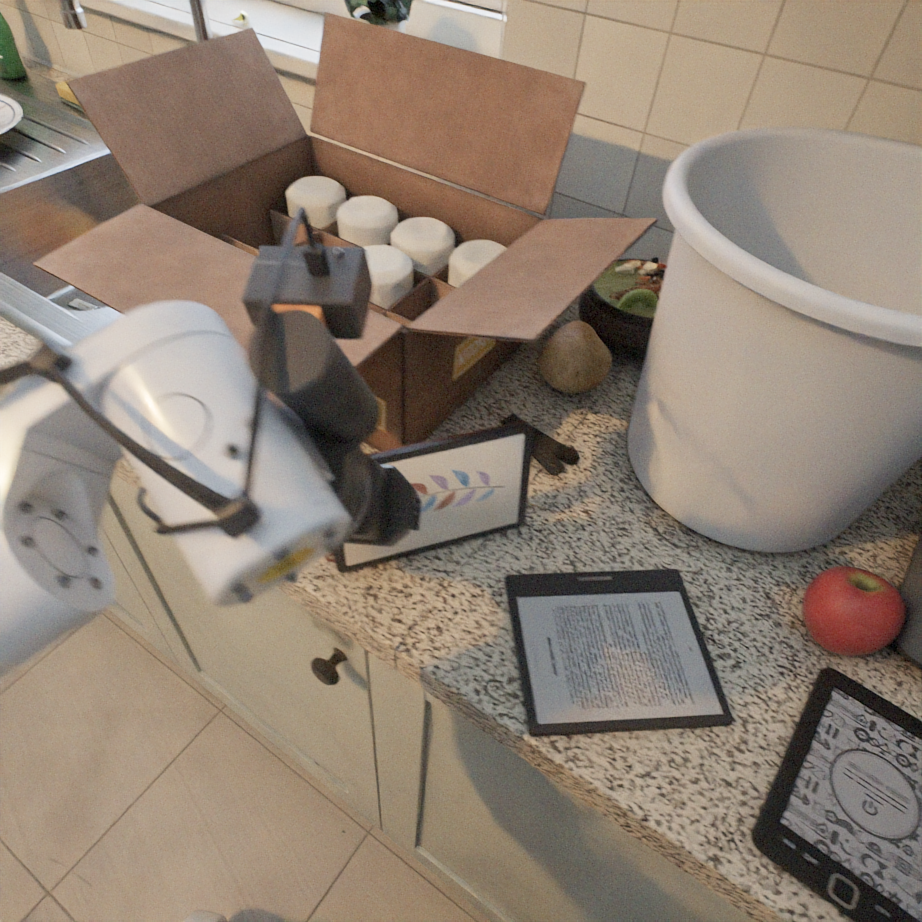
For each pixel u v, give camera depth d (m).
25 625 0.256
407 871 1.211
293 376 0.251
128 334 0.261
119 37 1.177
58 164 1.047
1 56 1.244
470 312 0.535
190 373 0.258
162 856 1.209
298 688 0.886
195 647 1.123
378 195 0.788
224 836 1.235
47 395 0.258
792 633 0.549
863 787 0.462
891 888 0.421
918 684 0.524
